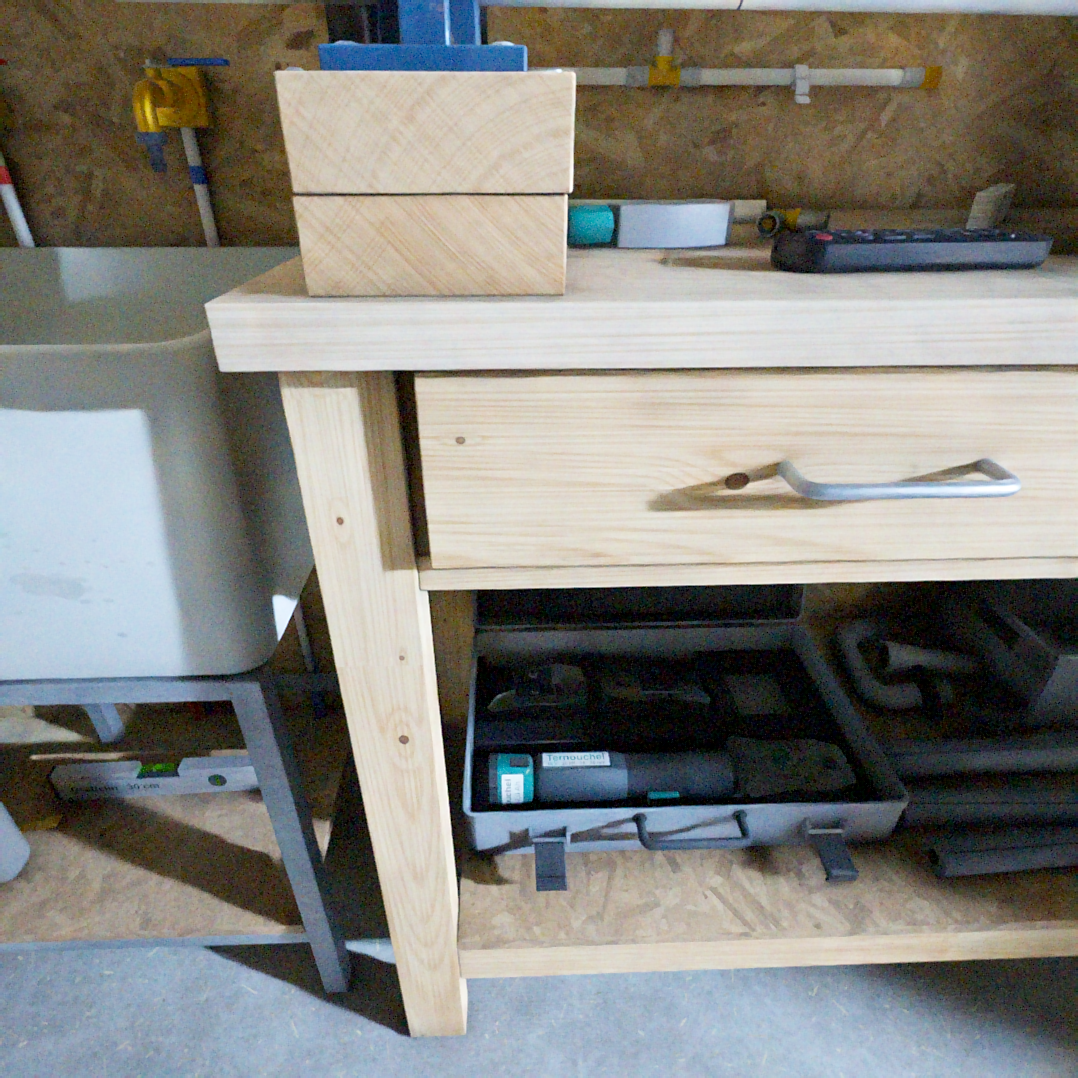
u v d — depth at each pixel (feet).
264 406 1.823
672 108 2.644
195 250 2.727
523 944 2.375
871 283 1.280
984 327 1.174
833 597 3.958
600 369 1.240
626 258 1.567
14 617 1.766
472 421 1.283
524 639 3.472
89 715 3.911
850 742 2.999
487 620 3.523
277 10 2.441
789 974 2.919
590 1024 2.752
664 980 2.898
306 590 3.796
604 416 1.288
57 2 2.408
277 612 2.011
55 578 1.696
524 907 2.462
